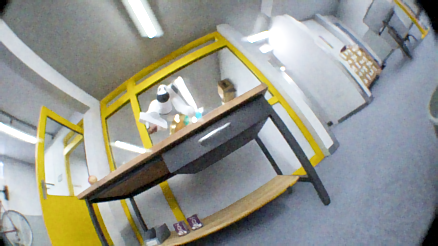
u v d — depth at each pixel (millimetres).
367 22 931
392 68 1060
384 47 1923
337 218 380
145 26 1387
